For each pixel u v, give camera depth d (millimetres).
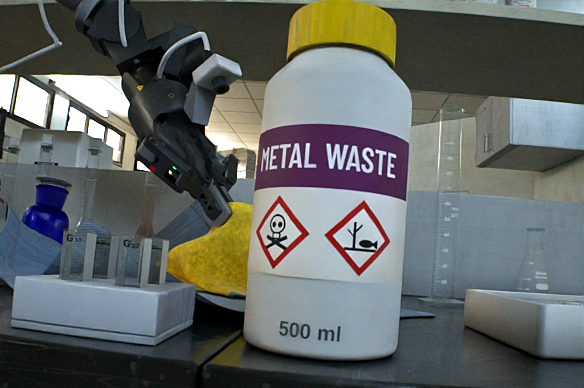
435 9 650
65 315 210
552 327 244
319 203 214
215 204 447
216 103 5404
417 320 397
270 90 242
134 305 210
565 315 245
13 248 474
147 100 490
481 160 4148
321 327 208
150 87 497
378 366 207
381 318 218
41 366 190
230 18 724
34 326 210
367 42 235
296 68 229
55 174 770
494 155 3852
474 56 779
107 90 5182
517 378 197
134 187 757
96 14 525
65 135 984
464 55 779
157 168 448
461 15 652
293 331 210
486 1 681
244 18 721
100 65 956
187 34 539
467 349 266
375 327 215
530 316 257
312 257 212
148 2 687
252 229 240
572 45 694
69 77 4809
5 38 833
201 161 470
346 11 234
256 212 237
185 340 230
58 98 4900
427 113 5121
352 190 215
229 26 752
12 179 775
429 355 241
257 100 5188
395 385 180
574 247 696
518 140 3438
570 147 3404
